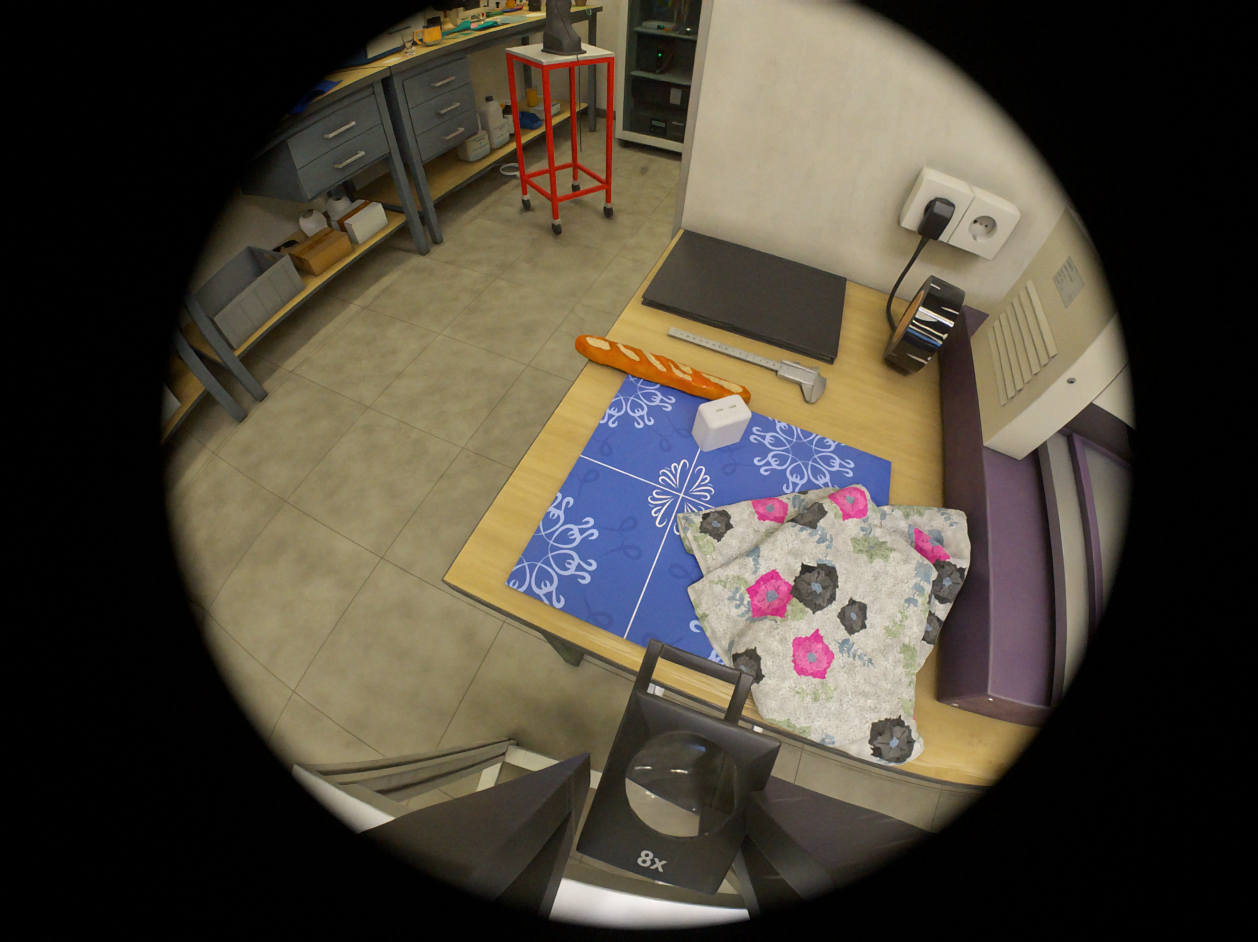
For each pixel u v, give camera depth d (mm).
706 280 676
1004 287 634
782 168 643
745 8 484
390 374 1658
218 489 1312
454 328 1828
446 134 1905
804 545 384
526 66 2925
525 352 1777
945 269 657
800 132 591
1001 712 328
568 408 530
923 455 533
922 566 388
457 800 71
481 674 1104
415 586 1217
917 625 374
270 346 1702
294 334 1751
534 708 1070
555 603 396
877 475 506
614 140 3121
